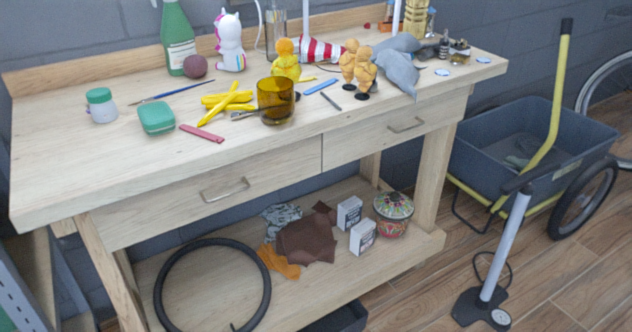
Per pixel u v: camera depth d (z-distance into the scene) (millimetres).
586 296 1537
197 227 1485
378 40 1268
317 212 1563
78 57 1010
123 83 1025
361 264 1395
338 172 1746
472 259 1679
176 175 748
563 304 1510
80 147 786
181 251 1416
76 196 668
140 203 773
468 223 1839
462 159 1733
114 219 760
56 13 941
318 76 1049
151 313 1247
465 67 1088
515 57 2016
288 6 1239
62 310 1356
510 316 1430
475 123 1857
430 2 1536
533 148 1974
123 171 721
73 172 720
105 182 696
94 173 717
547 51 2144
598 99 2794
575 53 2310
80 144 795
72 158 756
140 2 1021
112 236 776
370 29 1357
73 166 735
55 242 1184
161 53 1090
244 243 1478
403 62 999
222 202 878
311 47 1123
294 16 1267
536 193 1566
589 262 1670
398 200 1425
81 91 990
